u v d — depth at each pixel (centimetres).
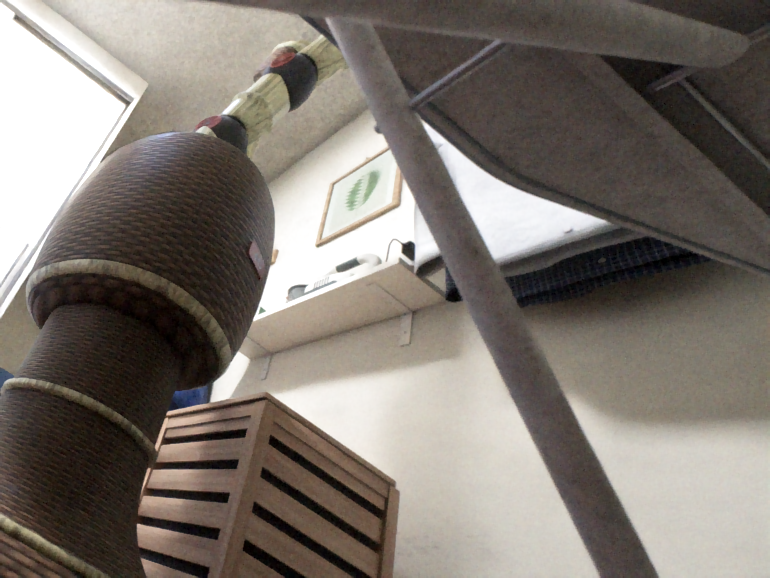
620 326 75.4
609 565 22.6
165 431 103.1
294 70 91.1
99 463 52.6
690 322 68.2
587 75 43.7
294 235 188.0
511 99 49.7
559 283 77.5
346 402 115.6
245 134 90.3
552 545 67.4
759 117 42.5
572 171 52.3
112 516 50.5
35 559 37.4
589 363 76.1
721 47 34.8
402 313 115.1
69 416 54.9
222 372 68.1
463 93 51.2
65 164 198.9
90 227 65.9
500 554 72.0
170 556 78.0
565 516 68.0
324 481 79.8
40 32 215.3
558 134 50.3
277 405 78.9
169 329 61.6
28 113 200.8
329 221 169.7
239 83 211.6
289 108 95.4
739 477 56.3
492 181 91.2
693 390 63.9
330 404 119.7
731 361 62.4
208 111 229.3
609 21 24.0
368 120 189.3
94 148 208.3
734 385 60.9
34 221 183.2
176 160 67.8
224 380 171.1
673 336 69.0
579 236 70.5
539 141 51.5
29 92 205.0
